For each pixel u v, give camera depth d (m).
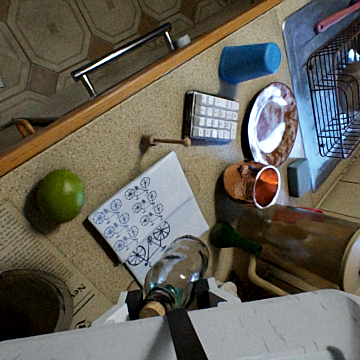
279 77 0.670
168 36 0.710
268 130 0.668
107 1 1.270
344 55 0.857
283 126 0.704
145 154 0.478
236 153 0.623
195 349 0.110
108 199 0.444
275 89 0.640
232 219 0.657
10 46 1.077
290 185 0.777
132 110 0.448
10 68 1.090
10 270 0.363
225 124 0.547
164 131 0.493
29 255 0.388
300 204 0.848
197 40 0.512
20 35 1.090
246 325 0.133
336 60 0.832
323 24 0.723
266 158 0.669
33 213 0.384
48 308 0.416
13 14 1.065
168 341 0.131
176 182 0.511
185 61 0.495
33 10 1.102
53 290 0.415
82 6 1.209
